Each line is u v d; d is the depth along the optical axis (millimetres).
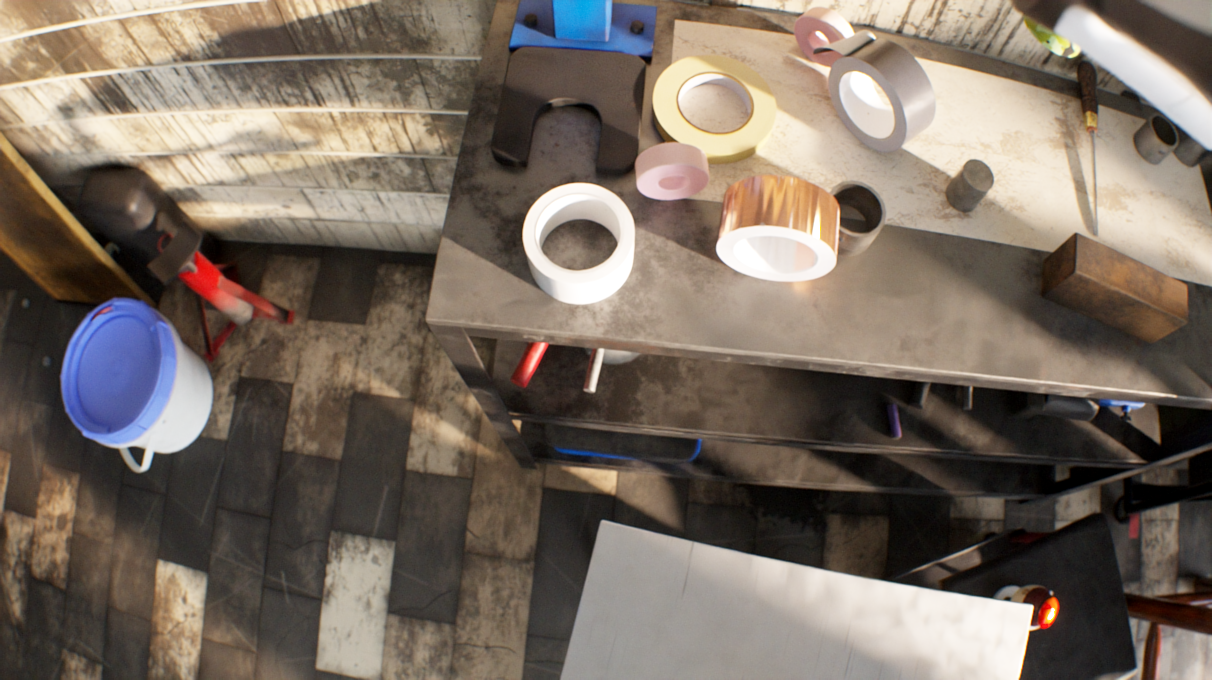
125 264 1698
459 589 1485
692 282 737
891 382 1103
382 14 936
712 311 729
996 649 651
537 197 764
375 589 1481
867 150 786
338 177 1388
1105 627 1050
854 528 1527
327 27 962
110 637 1415
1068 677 1027
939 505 1539
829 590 673
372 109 1162
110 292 1581
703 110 797
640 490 1551
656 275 739
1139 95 851
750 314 728
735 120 793
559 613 1474
